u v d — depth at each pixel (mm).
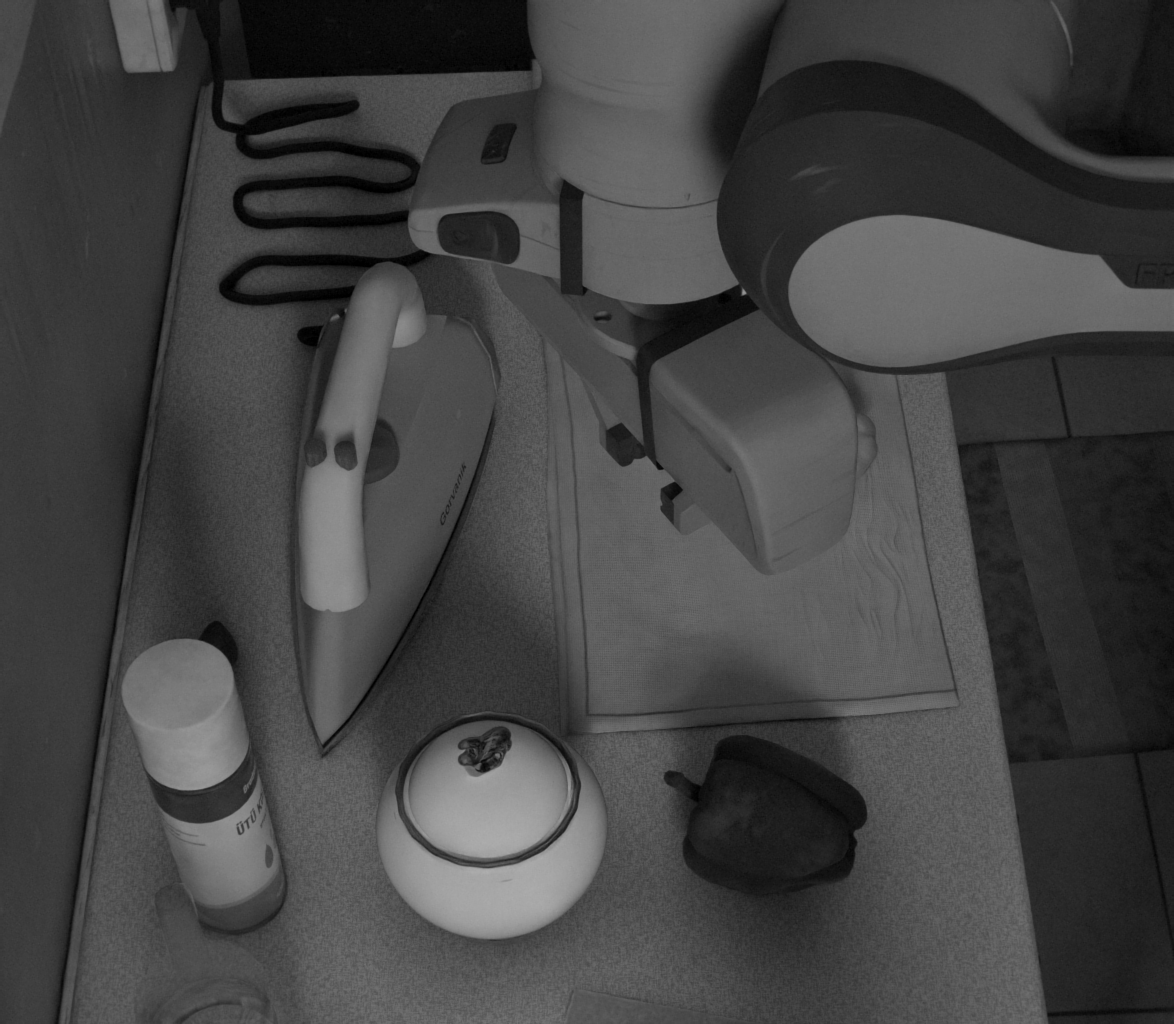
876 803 1160
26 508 1079
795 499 777
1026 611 2327
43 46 1124
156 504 1307
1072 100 2803
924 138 597
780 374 776
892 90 607
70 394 1175
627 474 1310
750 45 685
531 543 1281
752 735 1190
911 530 1278
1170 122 2628
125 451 1313
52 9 1144
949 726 1191
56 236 1149
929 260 607
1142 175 610
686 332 786
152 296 1404
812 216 609
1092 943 2077
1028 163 603
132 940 1118
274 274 1432
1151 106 2695
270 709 1209
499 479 1313
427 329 1289
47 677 1111
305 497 1143
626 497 1299
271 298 1409
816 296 623
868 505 1291
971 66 620
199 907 1106
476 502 1302
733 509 802
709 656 1223
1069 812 2172
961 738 1185
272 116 1528
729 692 1206
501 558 1274
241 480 1318
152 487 1316
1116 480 2442
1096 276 616
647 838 1150
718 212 646
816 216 608
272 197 1481
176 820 1037
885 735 1188
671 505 876
